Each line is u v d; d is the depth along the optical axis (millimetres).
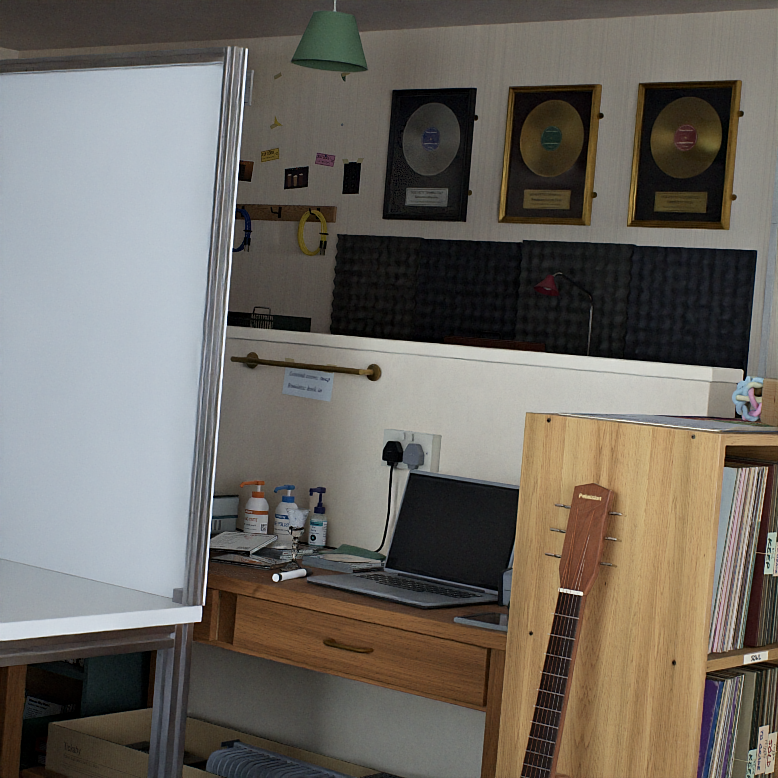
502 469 4031
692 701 2929
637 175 6791
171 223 3672
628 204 6840
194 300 3621
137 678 4670
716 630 3028
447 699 3396
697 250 6623
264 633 3675
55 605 3445
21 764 4696
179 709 3575
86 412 3828
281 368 4466
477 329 7250
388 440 4198
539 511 3129
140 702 4685
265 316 8026
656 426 2995
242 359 4445
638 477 3005
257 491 4381
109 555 3767
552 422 3117
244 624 3711
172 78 3682
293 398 4438
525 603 3143
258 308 8054
